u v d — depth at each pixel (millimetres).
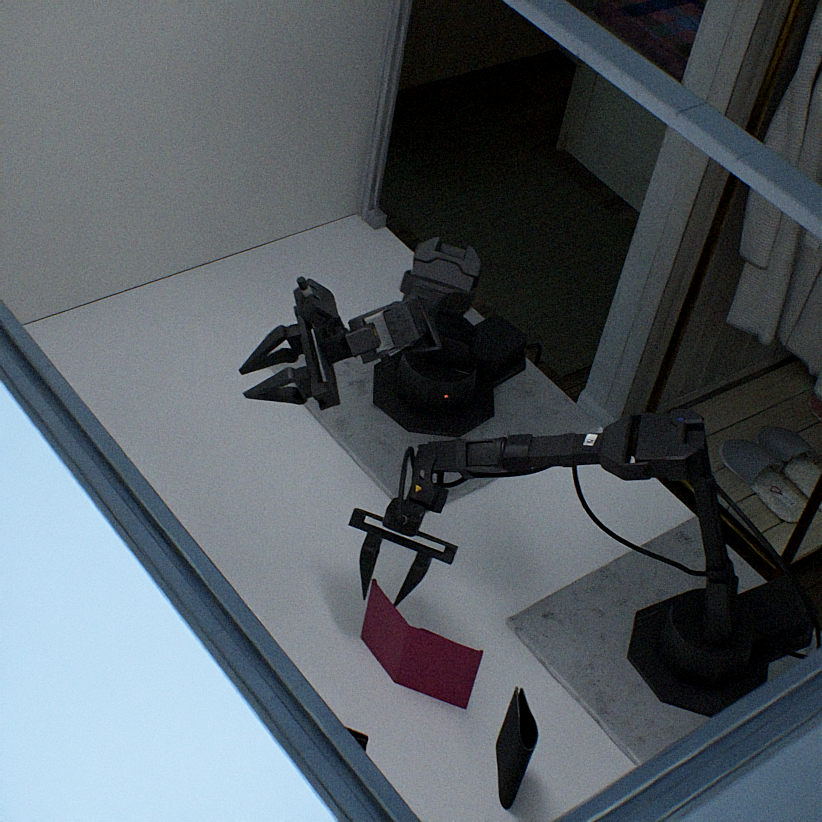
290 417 2469
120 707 941
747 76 2838
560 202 4280
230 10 2379
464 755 2051
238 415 2454
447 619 2215
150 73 2359
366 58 2640
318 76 2594
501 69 4765
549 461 1998
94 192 2444
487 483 2423
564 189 4330
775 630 2205
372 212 2858
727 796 790
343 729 770
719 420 3490
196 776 872
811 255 3031
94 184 2433
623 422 1995
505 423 2515
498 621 2227
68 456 878
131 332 2559
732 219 3152
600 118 4288
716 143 1198
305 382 1846
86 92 2304
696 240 3121
